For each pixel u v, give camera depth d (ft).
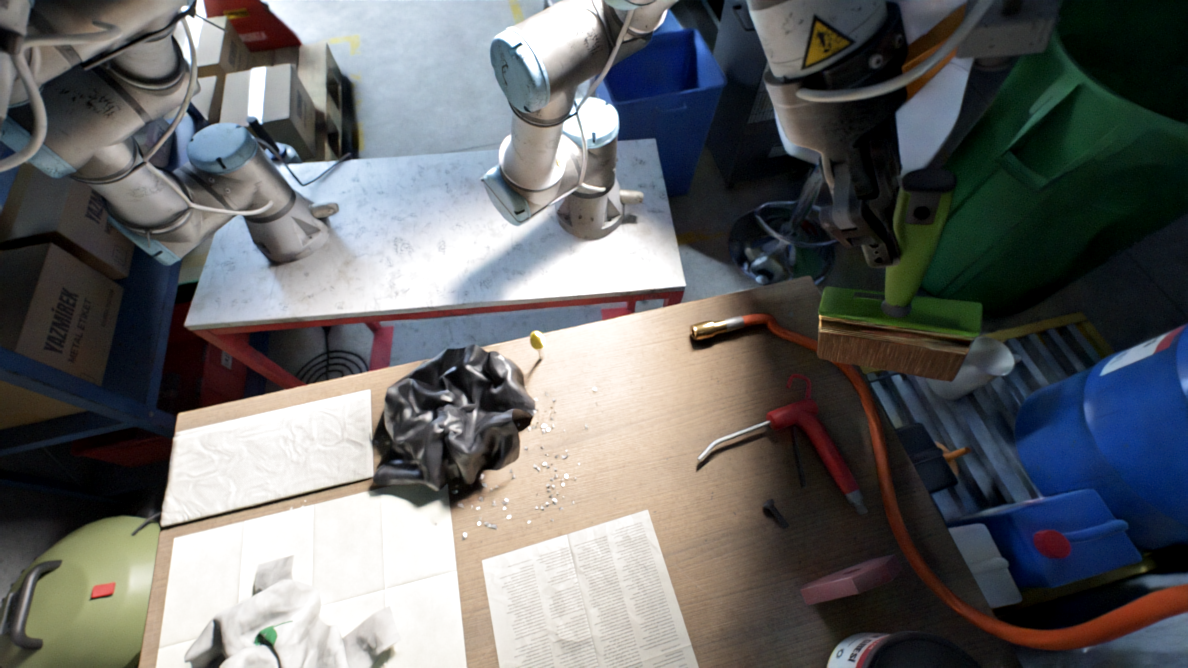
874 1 0.830
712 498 2.007
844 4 0.814
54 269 3.361
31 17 1.011
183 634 1.810
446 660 1.761
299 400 2.229
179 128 4.762
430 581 1.879
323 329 5.488
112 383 3.530
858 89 0.839
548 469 2.070
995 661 1.738
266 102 5.796
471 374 2.141
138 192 1.901
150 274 3.968
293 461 2.087
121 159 1.716
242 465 2.082
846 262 5.906
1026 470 3.786
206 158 2.253
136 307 3.825
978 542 2.861
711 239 6.095
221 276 2.768
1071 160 3.835
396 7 8.510
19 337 3.043
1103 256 4.456
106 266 3.808
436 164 3.147
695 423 2.153
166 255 2.246
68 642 2.925
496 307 2.734
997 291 5.108
